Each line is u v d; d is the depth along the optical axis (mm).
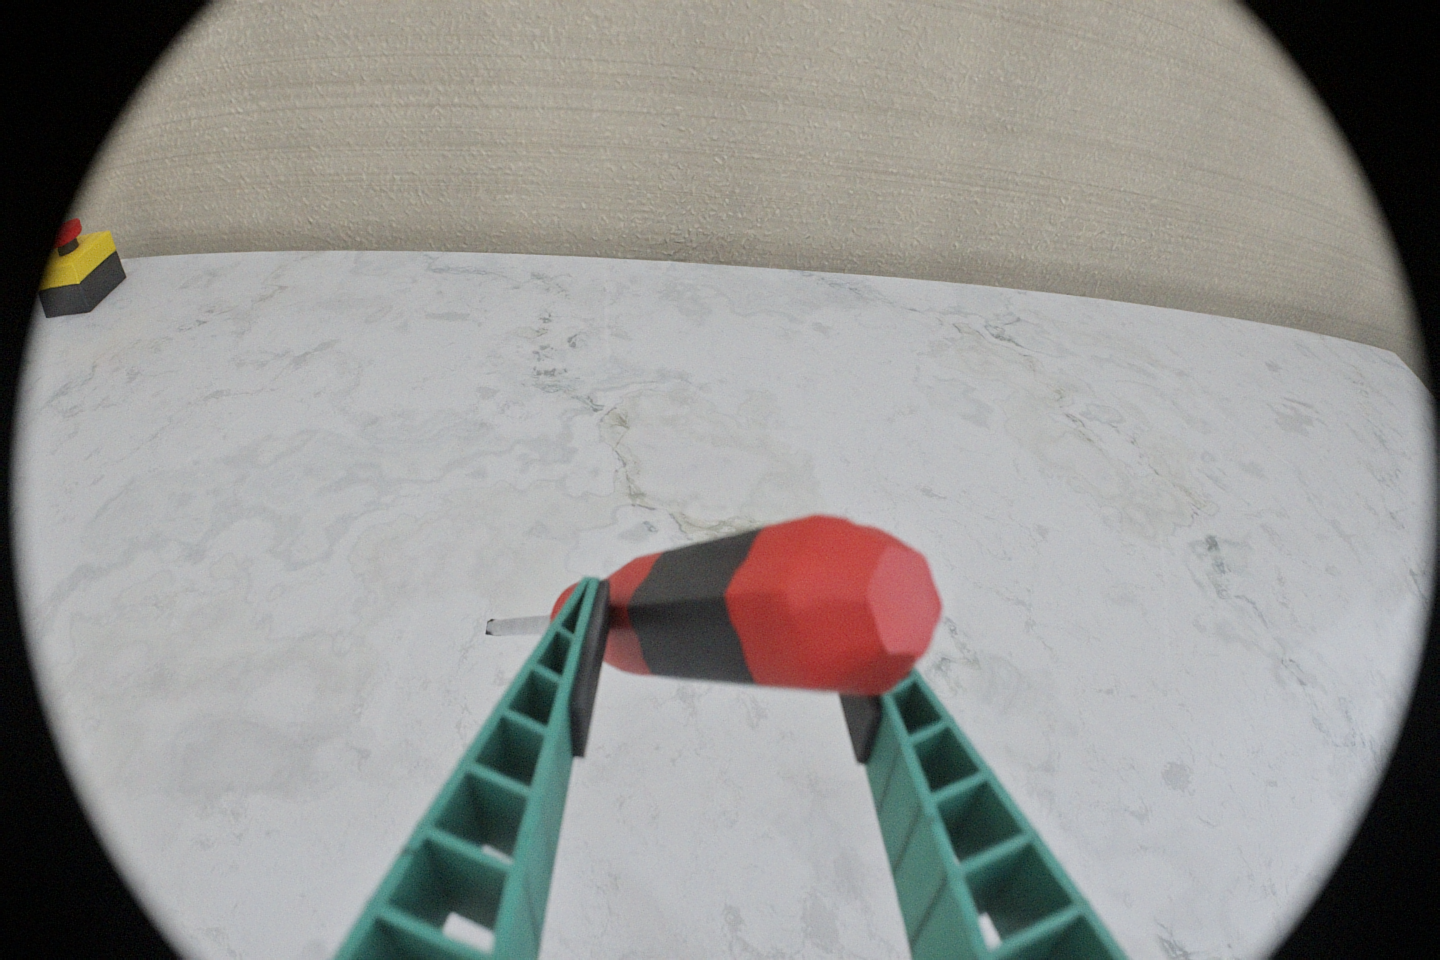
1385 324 836
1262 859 257
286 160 553
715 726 288
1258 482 480
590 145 588
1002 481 440
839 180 638
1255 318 813
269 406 413
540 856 70
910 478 431
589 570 344
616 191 622
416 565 333
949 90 581
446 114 549
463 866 65
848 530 81
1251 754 299
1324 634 366
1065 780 284
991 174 646
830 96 577
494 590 328
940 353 561
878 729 92
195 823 224
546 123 568
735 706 296
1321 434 556
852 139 609
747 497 400
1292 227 710
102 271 489
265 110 517
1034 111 600
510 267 592
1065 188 662
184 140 517
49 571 293
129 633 278
